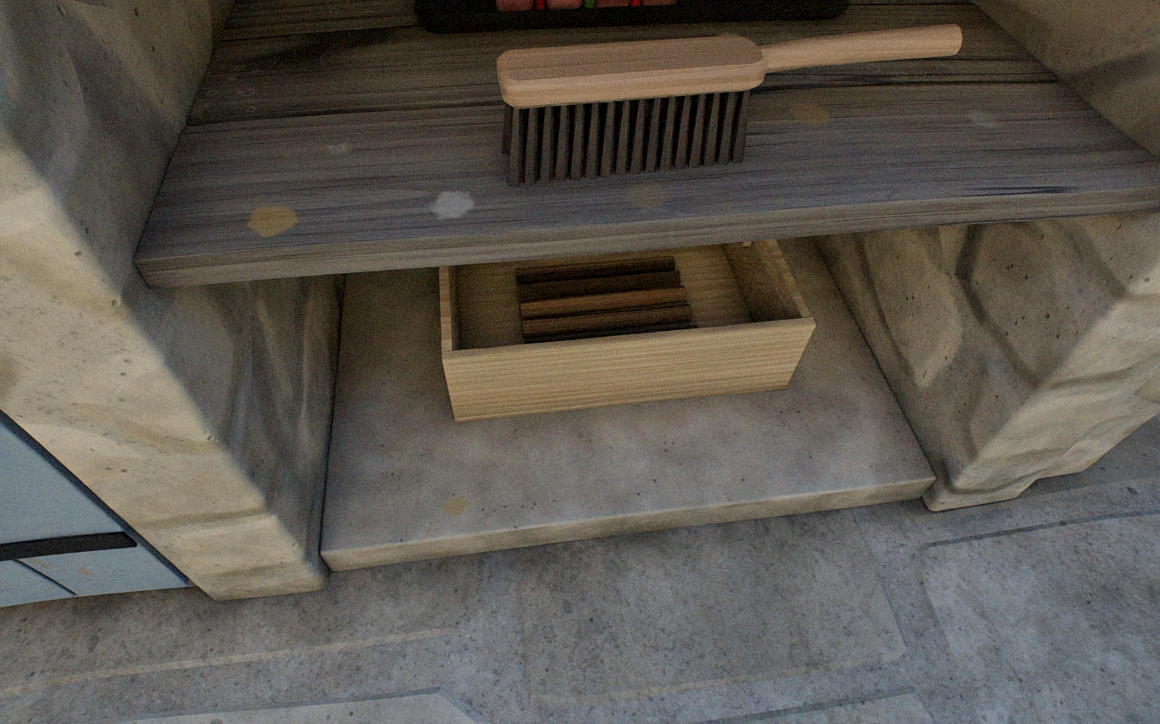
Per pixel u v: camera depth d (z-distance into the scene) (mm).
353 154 439
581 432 775
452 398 741
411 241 392
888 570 738
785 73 513
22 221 310
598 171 434
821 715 643
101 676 649
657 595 713
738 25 560
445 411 789
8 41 293
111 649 663
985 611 706
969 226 659
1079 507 787
